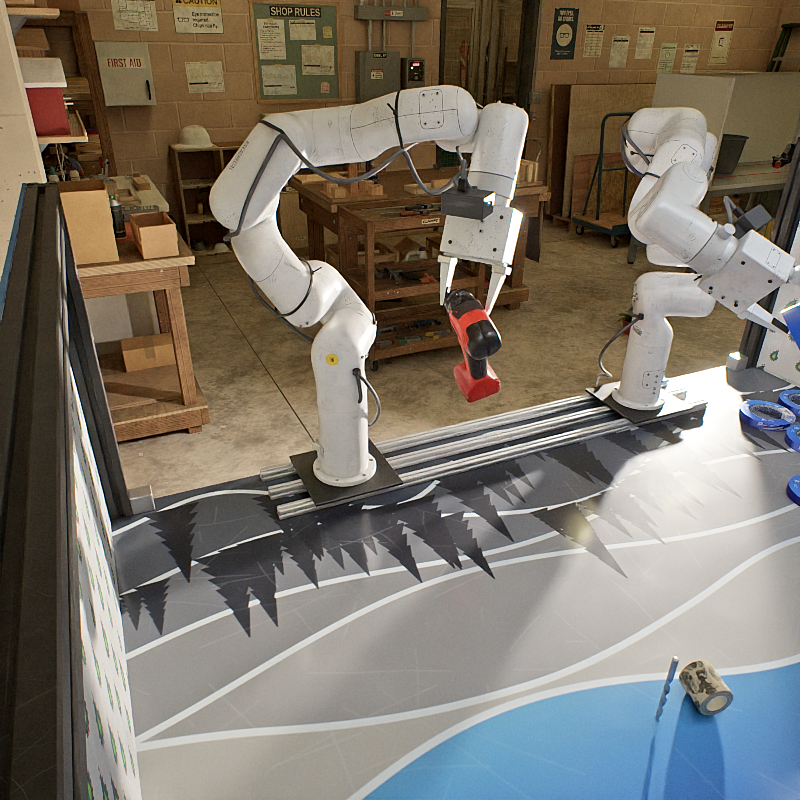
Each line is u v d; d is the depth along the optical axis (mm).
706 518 1255
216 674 934
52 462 338
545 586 1093
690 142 1158
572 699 906
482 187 1011
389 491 1316
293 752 834
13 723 211
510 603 1059
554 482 1351
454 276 3891
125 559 1136
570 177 6648
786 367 1764
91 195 2552
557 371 3869
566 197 6714
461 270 3980
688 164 1059
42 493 316
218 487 1320
